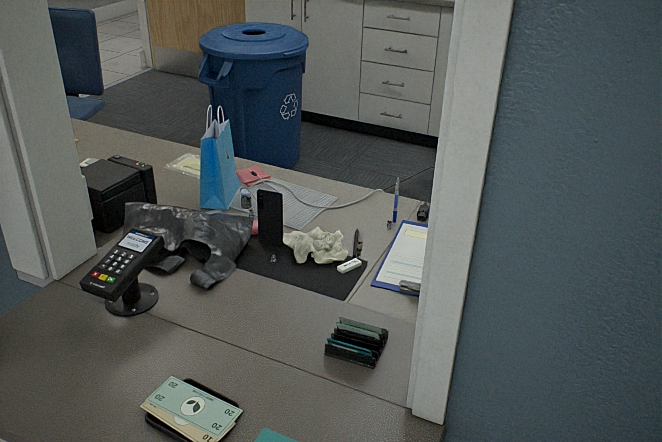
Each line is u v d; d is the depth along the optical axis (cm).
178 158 205.4
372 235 167.9
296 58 330.1
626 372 87.3
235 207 178.5
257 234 166.5
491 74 75.0
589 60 70.9
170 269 140.7
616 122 72.7
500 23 71.9
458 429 106.4
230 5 453.8
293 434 103.8
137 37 596.4
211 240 144.7
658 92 69.4
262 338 123.6
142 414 106.8
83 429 103.8
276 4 389.0
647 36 67.4
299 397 110.7
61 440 101.8
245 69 320.3
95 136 219.0
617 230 78.6
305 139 402.2
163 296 134.2
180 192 185.9
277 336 124.2
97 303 131.7
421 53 363.5
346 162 374.8
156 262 143.2
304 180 194.1
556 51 72.0
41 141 124.8
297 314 130.0
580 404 93.2
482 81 75.9
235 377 114.5
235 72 322.1
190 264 144.4
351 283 148.9
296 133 357.5
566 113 74.7
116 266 124.7
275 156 351.9
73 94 338.6
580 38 70.3
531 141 78.1
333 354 120.2
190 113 435.8
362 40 375.5
